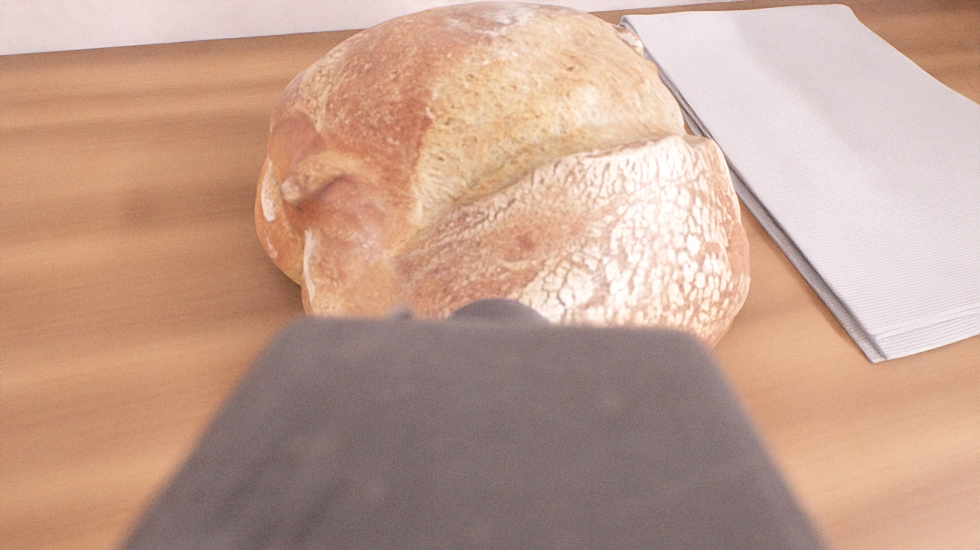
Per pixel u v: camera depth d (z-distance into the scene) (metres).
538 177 0.141
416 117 0.150
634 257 0.144
